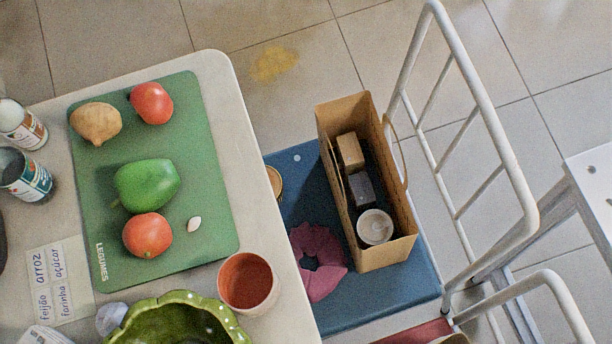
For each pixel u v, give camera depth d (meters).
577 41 1.829
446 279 1.625
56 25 1.960
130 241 0.853
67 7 1.980
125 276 0.896
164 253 0.903
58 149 0.979
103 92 1.007
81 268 0.912
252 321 0.872
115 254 0.907
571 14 1.860
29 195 0.900
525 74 1.804
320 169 1.259
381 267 1.186
